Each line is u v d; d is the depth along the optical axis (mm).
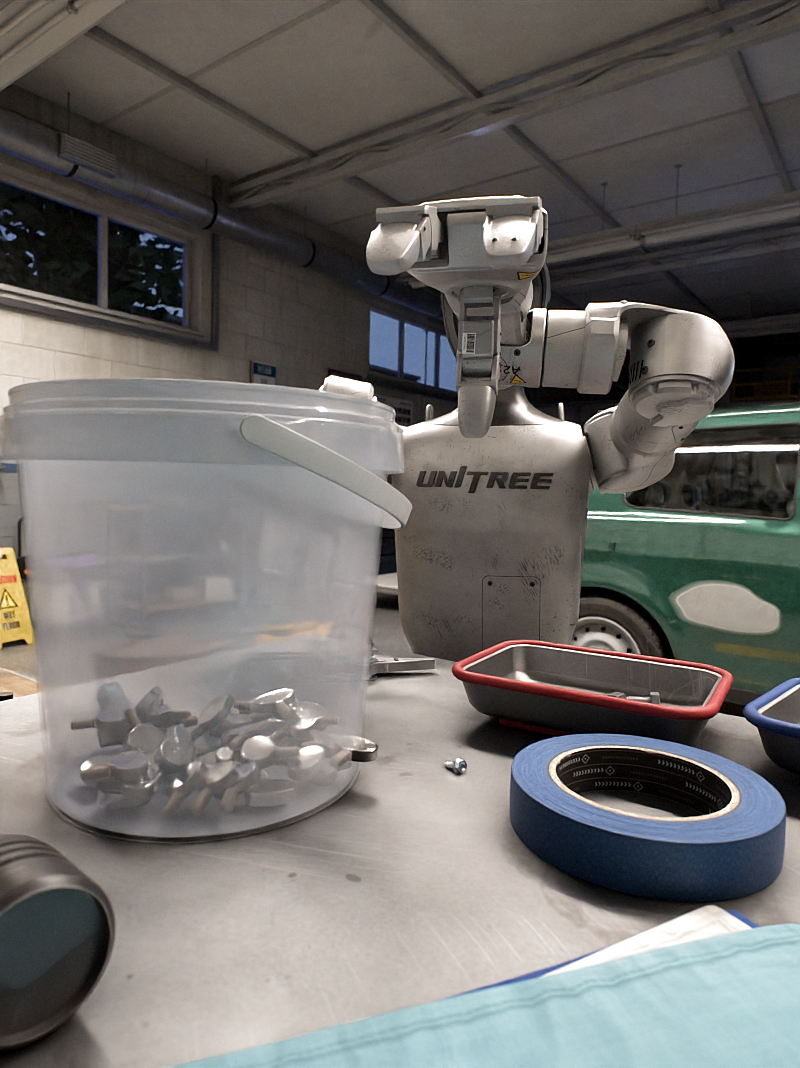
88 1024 197
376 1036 191
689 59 3819
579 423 9582
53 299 4915
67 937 196
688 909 258
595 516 3164
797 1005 206
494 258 317
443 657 728
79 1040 191
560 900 262
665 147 5315
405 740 424
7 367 4715
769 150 5205
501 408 732
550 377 532
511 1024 196
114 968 220
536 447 696
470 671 465
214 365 6093
